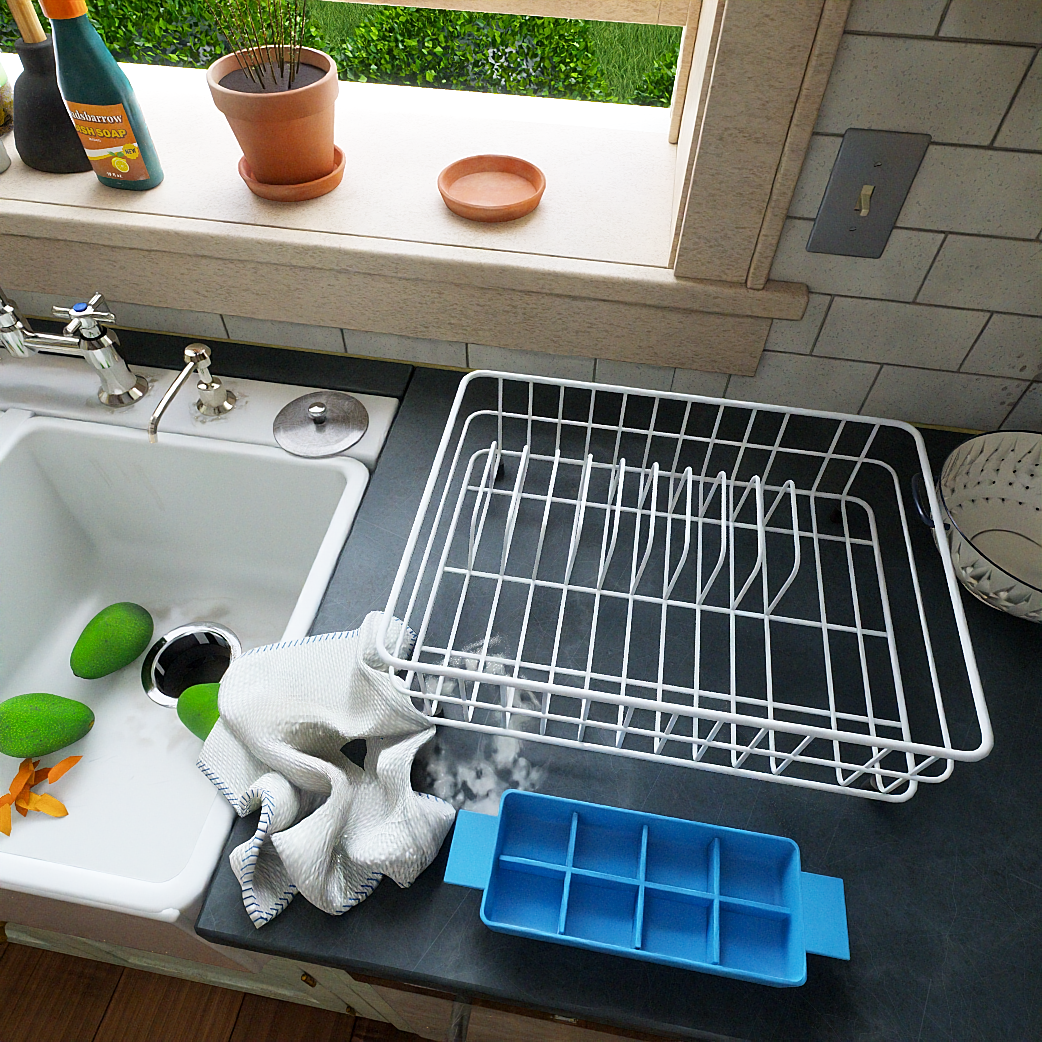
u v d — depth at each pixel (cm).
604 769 60.3
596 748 58.8
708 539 74.9
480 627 68.4
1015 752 61.4
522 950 52.2
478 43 242.7
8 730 78.1
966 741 62.0
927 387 81.7
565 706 63.6
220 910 53.6
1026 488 79.6
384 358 92.1
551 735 62.0
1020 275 70.5
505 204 82.2
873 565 73.1
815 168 66.3
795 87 60.1
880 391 83.2
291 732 58.2
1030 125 60.9
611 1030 62.0
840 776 57.6
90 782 81.3
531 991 50.7
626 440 83.5
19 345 83.0
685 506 77.6
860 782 59.8
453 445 82.8
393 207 82.7
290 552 94.3
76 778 81.5
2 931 89.0
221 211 81.8
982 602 70.5
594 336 82.1
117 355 82.9
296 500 86.1
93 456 86.4
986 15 55.9
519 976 51.2
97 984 128.8
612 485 76.2
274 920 53.2
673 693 64.5
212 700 80.0
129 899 54.0
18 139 85.7
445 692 64.3
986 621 69.2
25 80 82.8
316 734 59.0
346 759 60.5
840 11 54.9
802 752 61.3
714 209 68.9
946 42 57.6
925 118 61.8
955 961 52.0
